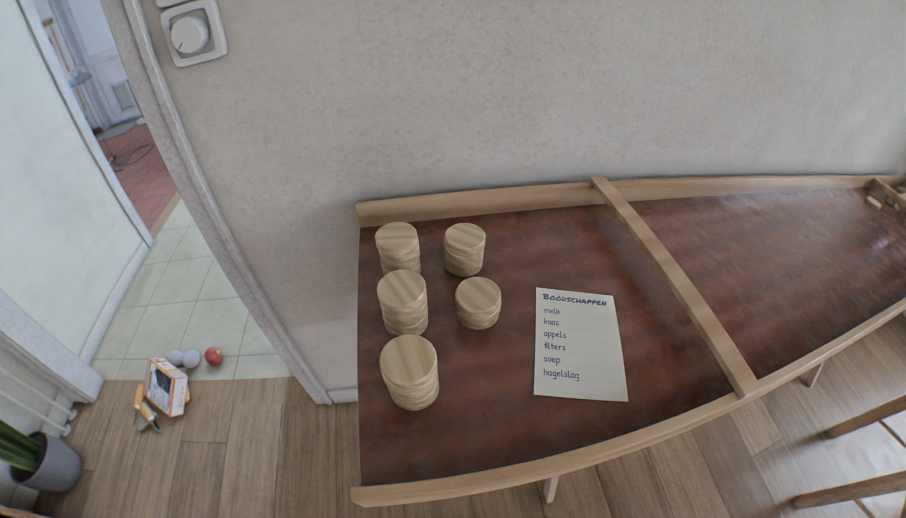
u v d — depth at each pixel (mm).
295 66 391
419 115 468
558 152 540
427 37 394
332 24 364
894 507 527
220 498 782
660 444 884
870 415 626
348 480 861
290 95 416
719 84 471
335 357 864
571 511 776
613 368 348
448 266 456
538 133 512
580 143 533
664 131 532
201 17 317
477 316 374
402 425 315
